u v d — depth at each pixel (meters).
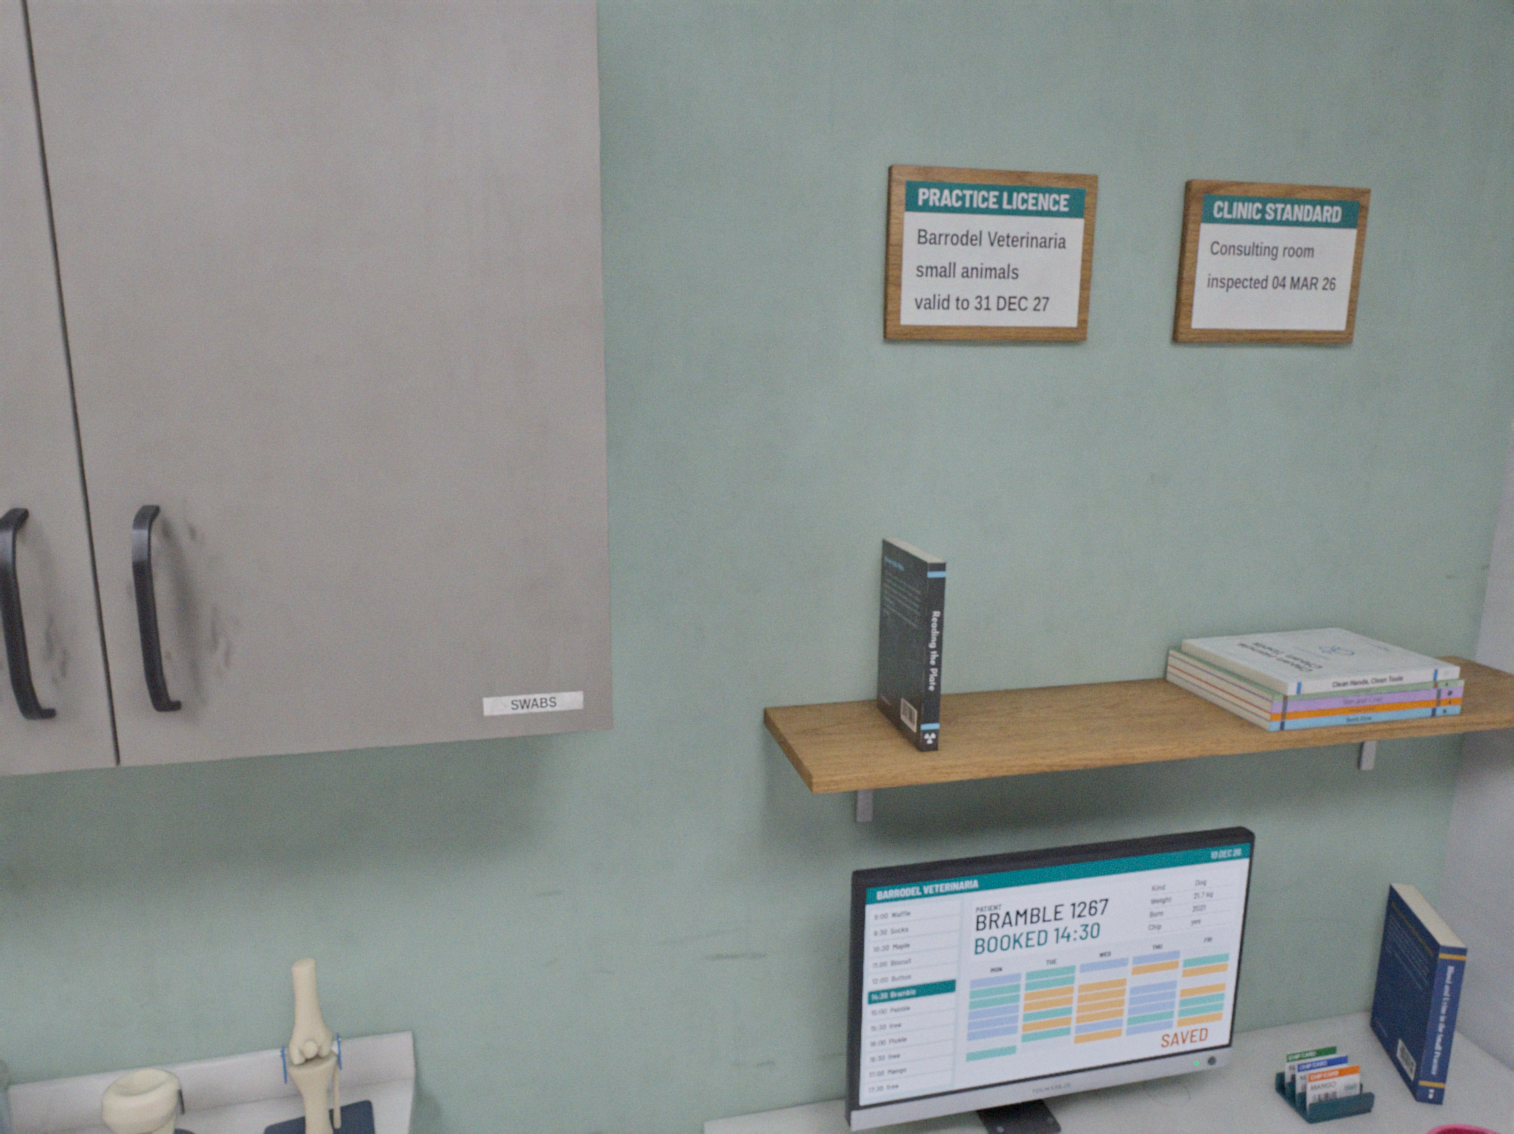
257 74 0.747
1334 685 1.223
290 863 1.197
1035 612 1.358
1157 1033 1.318
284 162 0.762
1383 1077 1.481
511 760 1.233
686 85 1.129
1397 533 1.467
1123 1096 1.440
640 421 1.189
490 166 0.795
